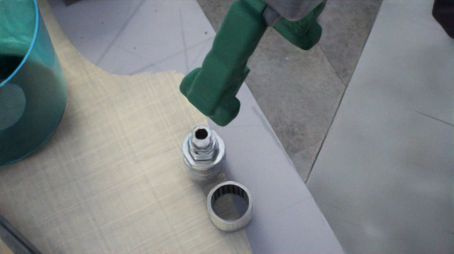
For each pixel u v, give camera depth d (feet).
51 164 2.192
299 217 2.127
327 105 4.916
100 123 2.233
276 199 2.146
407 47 2.628
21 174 2.183
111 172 2.180
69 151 2.204
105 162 2.191
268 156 2.191
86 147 2.208
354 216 2.424
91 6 2.375
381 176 2.468
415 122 2.531
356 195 2.448
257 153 2.195
